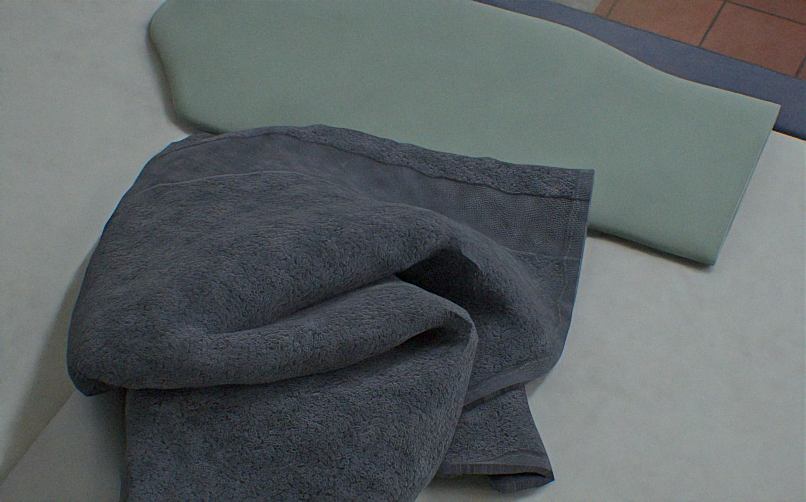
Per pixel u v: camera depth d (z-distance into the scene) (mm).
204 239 578
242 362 543
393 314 559
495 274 587
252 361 543
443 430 556
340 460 542
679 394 594
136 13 745
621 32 732
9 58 725
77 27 739
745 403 591
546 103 687
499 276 588
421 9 730
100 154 683
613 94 689
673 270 635
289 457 547
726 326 615
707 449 577
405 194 643
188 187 619
